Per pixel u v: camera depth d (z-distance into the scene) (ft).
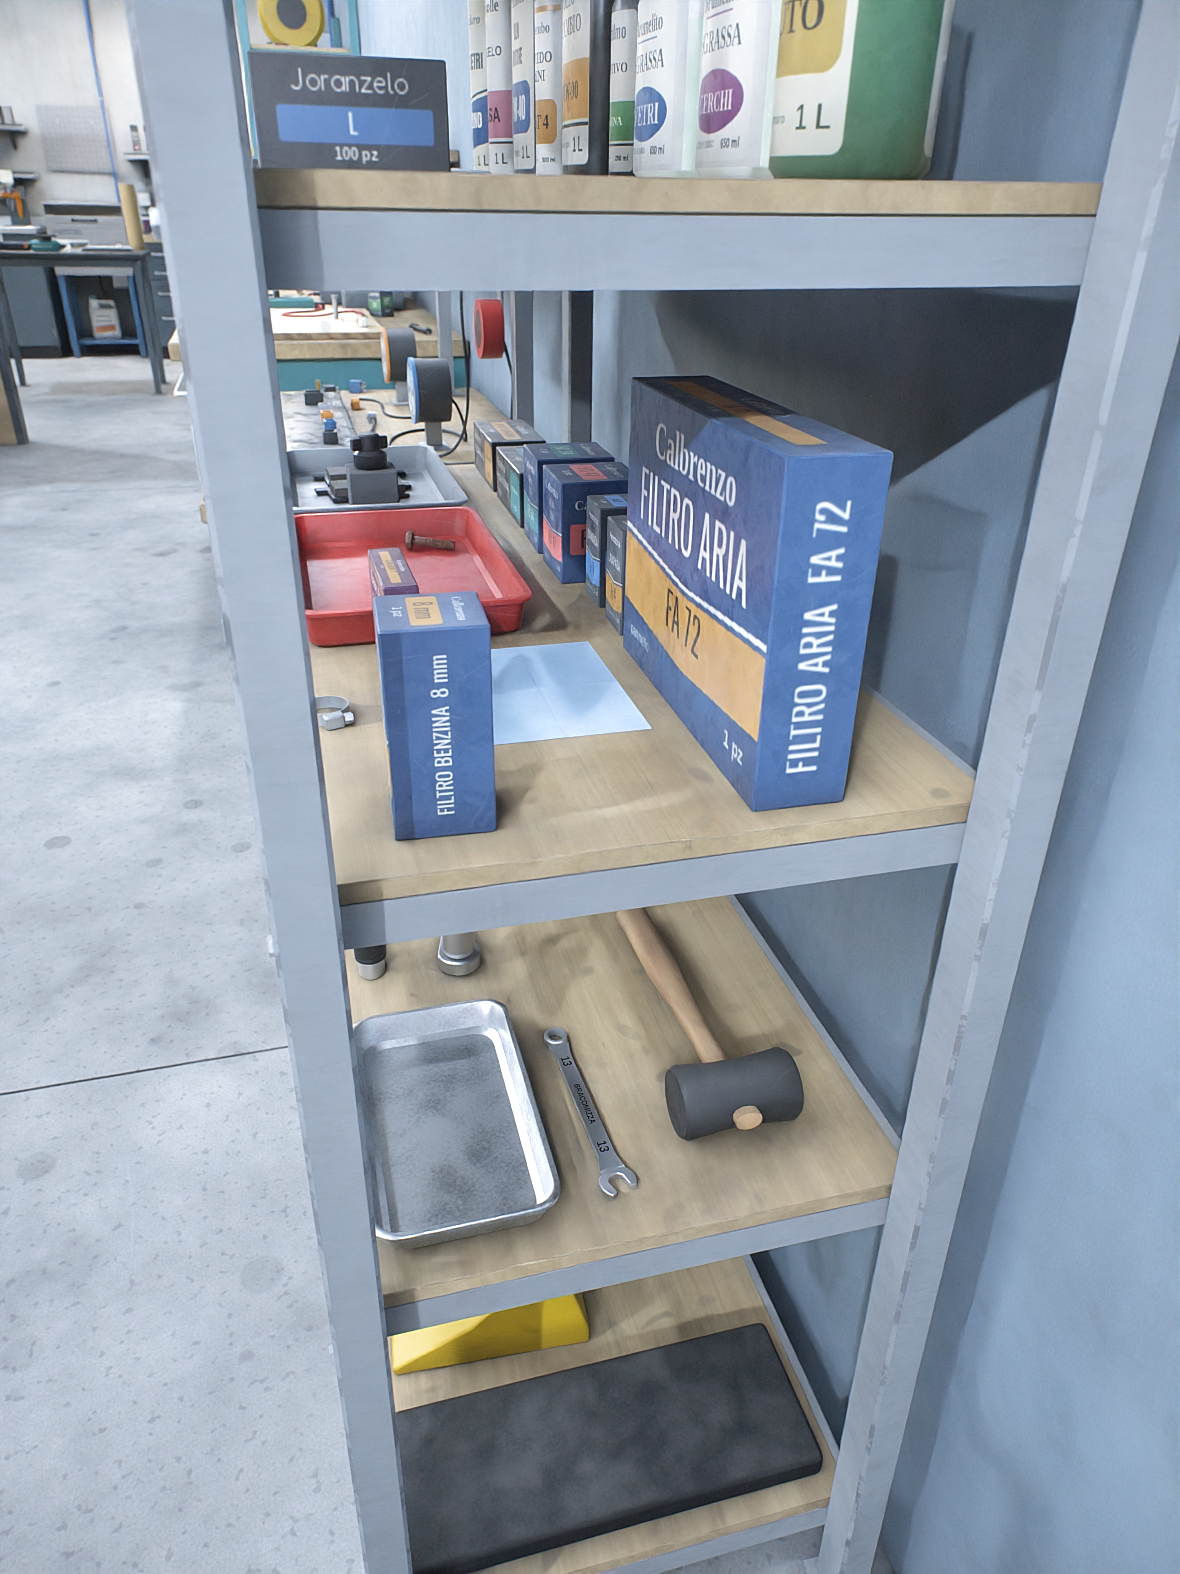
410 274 1.525
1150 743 2.073
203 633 11.133
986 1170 2.787
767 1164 2.829
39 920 6.728
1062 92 2.119
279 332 8.504
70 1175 4.998
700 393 2.461
